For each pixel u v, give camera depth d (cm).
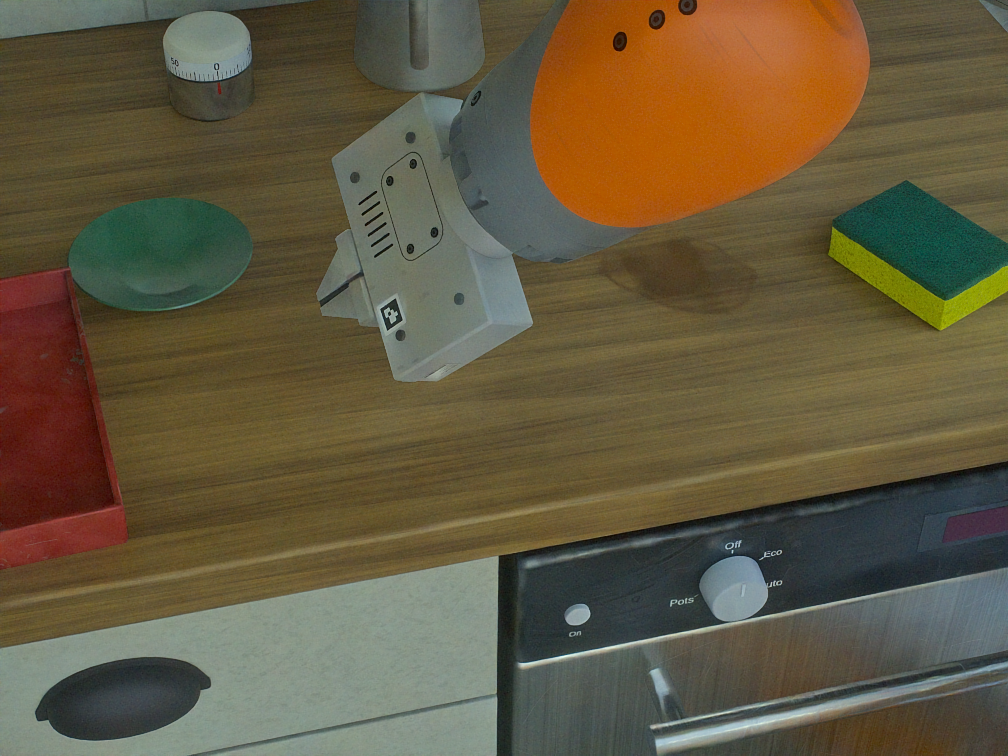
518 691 116.4
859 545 114.6
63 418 105.5
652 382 109.3
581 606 111.1
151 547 98.8
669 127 76.1
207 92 128.0
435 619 110.0
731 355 111.2
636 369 110.2
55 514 99.7
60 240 119.2
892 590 119.7
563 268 117.5
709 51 73.6
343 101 132.0
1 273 116.6
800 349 111.7
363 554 100.1
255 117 130.3
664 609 113.8
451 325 89.2
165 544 98.9
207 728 111.3
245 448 104.7
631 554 109.4
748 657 120.2
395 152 92.1
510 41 138.5
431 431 105.9
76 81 133.7
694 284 116.4
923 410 107.6
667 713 115.8
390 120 92.4
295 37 138.6
